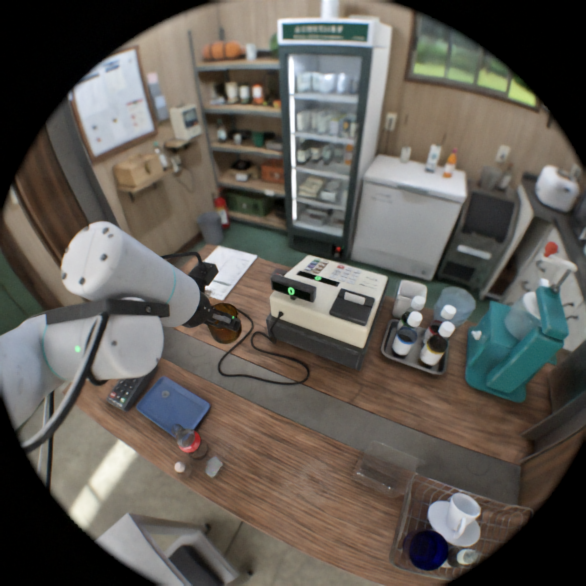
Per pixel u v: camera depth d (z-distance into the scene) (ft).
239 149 7.888
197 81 6.829
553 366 2.769
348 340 2.614
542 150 5.777
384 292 3.108
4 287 4.104
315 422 2.453
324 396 2.619
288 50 4.994
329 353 2.794
